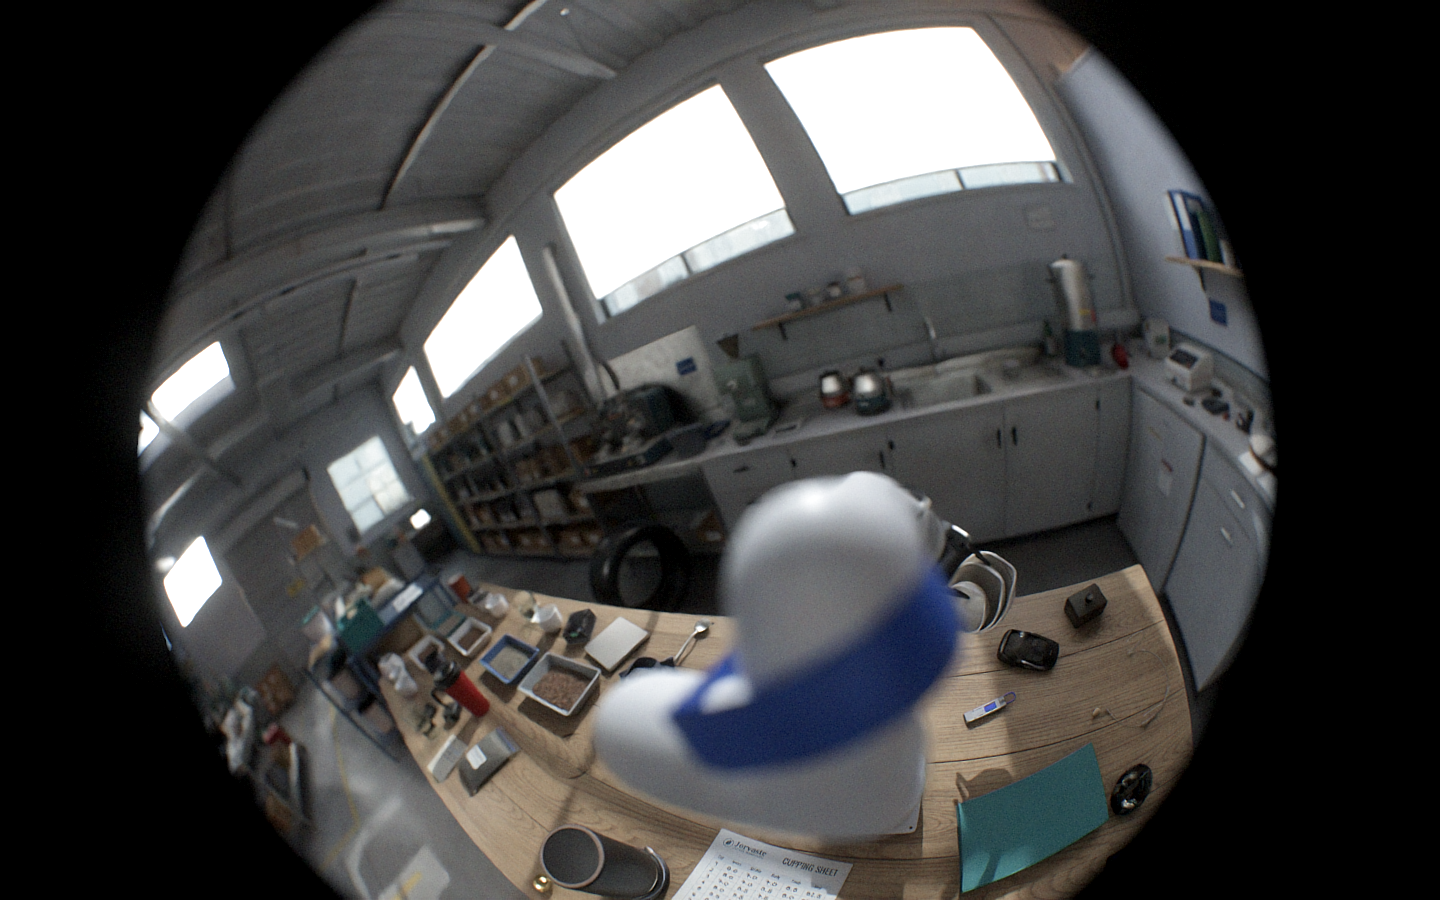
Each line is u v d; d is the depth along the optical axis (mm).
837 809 81
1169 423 553
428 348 3903
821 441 1700
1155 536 677
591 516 2960
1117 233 772
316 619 1493
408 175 1412
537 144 1970
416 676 926
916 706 81
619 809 420
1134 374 783
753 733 98
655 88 1475
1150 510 735
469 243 2710
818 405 2105
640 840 354
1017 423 1250
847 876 217
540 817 406
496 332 3200
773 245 1858
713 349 2344
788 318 1814
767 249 1885
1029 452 1269
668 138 1768
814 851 275
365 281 2283
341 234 1273
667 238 2158
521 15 548
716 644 757
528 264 2579
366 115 593
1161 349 682
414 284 3132
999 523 1482
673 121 1686
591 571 2059
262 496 2541
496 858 294
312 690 2228
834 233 1705
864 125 1320
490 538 4312
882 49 921
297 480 3254
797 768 90
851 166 1503
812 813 84
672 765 118
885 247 1626
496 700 755
